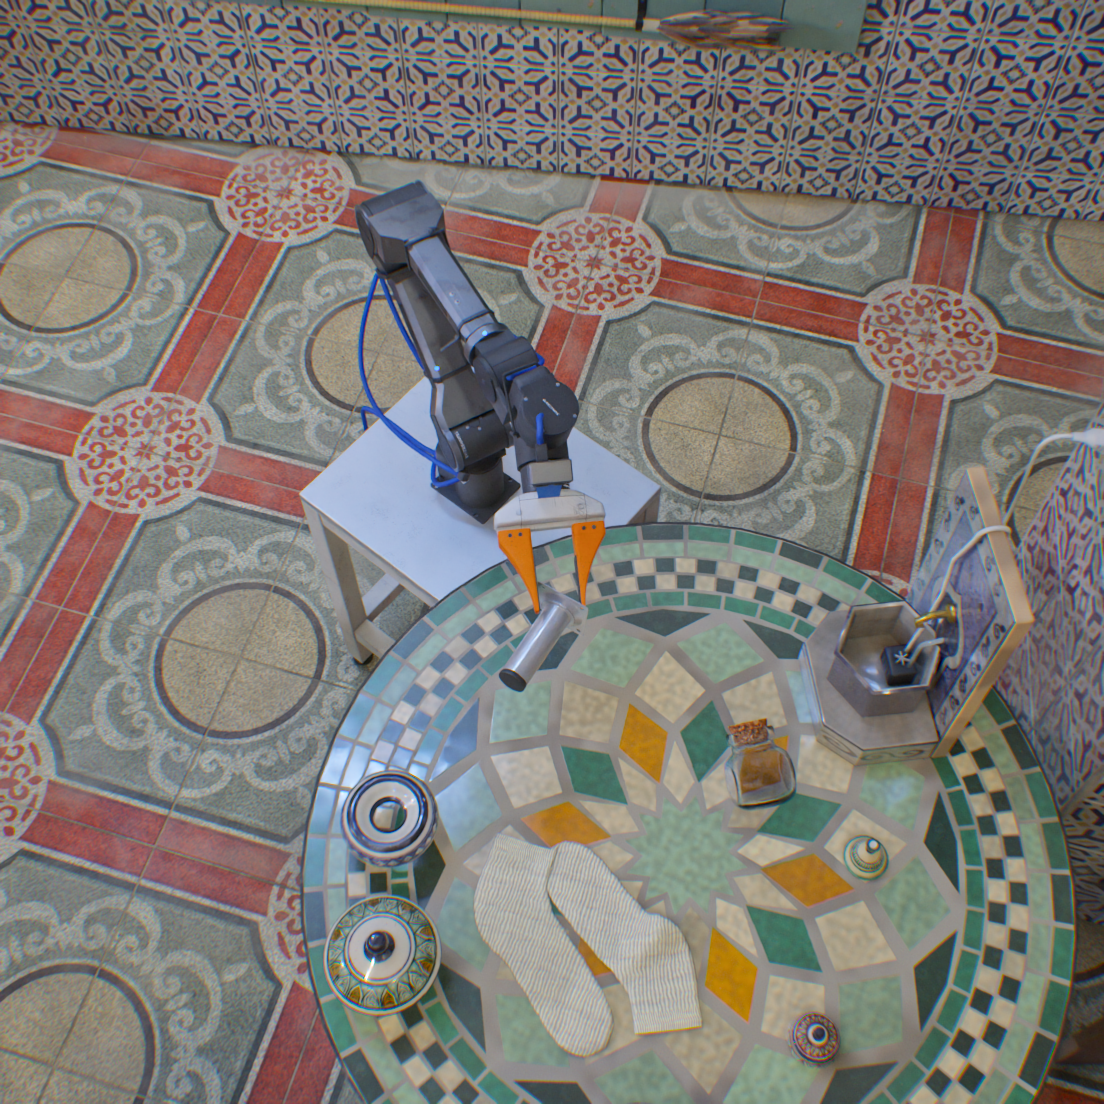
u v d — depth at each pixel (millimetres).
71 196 2755
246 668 2218
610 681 1579
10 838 2074
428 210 1529
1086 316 2584
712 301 2608
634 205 2736
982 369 2522
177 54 2651
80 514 2370
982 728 1547
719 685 1576
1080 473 1787
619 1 2387
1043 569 1906
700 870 1466
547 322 2583
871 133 2590
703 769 1524
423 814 1420
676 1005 1389
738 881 1459
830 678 1509
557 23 2444
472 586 1644
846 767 1524
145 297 2619
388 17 2481
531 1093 1352
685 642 1605
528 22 2451
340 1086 1891
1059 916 1439
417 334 1631
